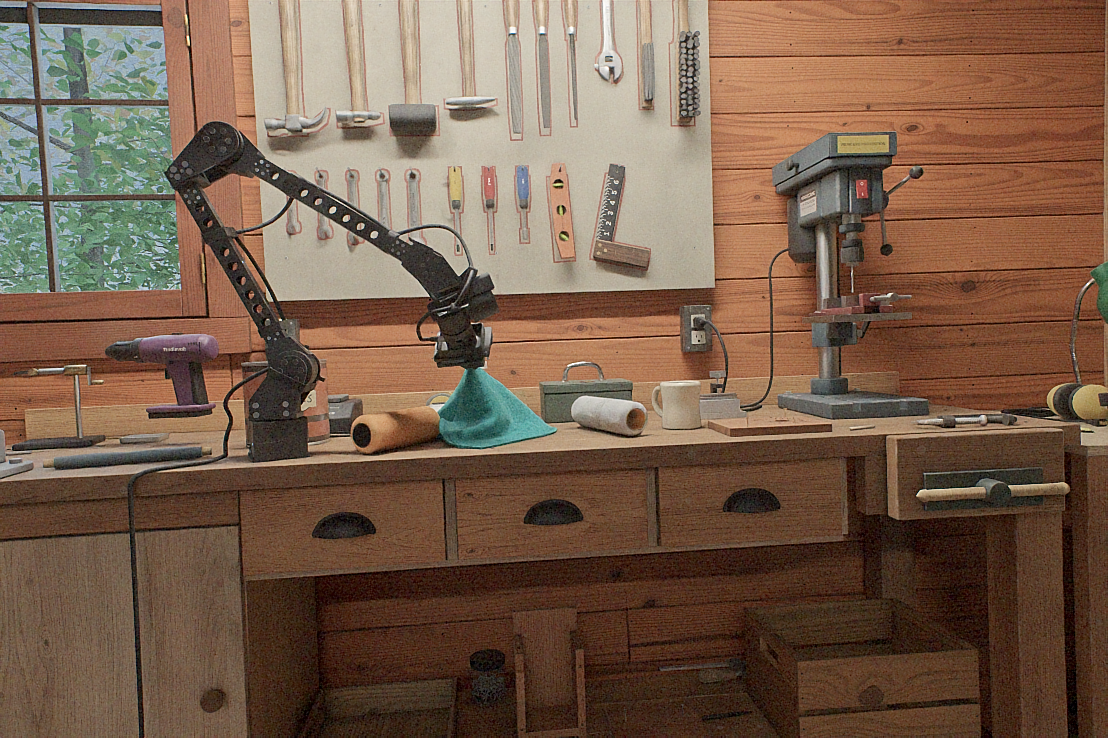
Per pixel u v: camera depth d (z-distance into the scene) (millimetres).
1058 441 1342
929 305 2014
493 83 1846
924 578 2040
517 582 1930
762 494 1358
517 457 1295
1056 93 2026
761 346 1972
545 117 1814
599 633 1957
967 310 2024
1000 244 2027
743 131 1946
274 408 1304
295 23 1776
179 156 1269
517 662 1576
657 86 1886
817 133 1966
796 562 2003
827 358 1804
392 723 1690
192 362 1549
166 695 1280
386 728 1670
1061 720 1445
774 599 2004
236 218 1813
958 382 2029
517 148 1858
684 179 1902
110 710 1272
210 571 1279
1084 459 1412
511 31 1814
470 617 1922
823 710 1592
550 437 1469
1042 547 1429
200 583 1279
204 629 1282
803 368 1986
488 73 1844
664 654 1975
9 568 1248
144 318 1834
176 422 1813
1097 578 1416
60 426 1788
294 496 1289
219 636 1285
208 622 1282
